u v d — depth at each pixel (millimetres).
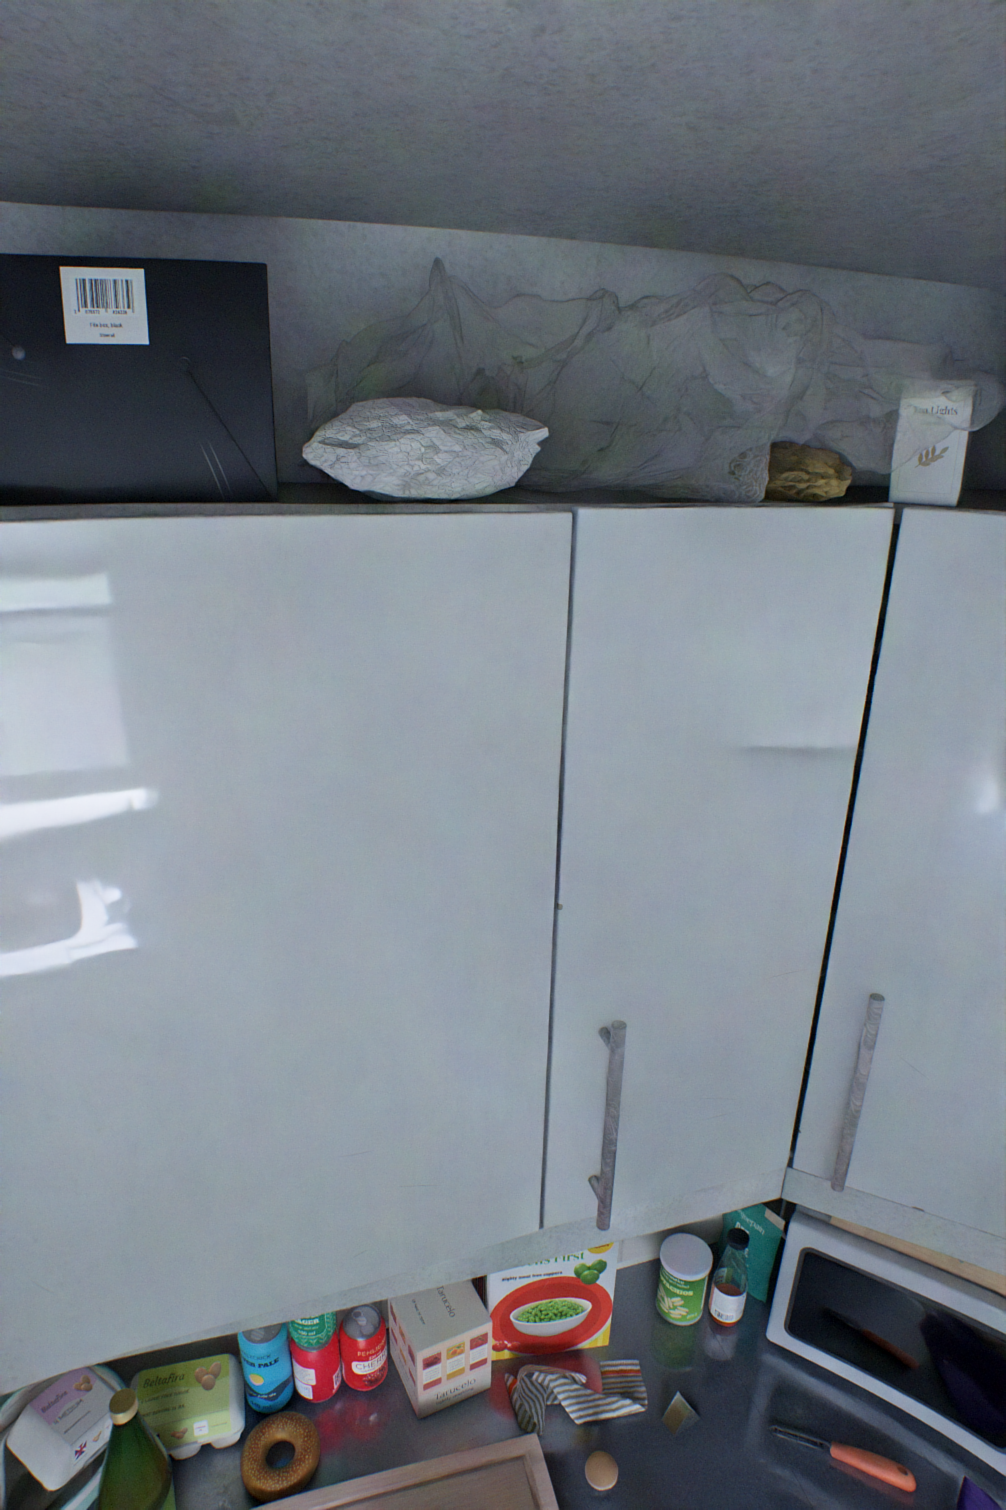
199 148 623
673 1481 1126
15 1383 735
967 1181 901
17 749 581
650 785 776
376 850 703
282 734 645
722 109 532
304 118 563
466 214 821
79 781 602
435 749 694
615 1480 1104
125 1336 762
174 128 580
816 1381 1253
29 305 553
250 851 664
